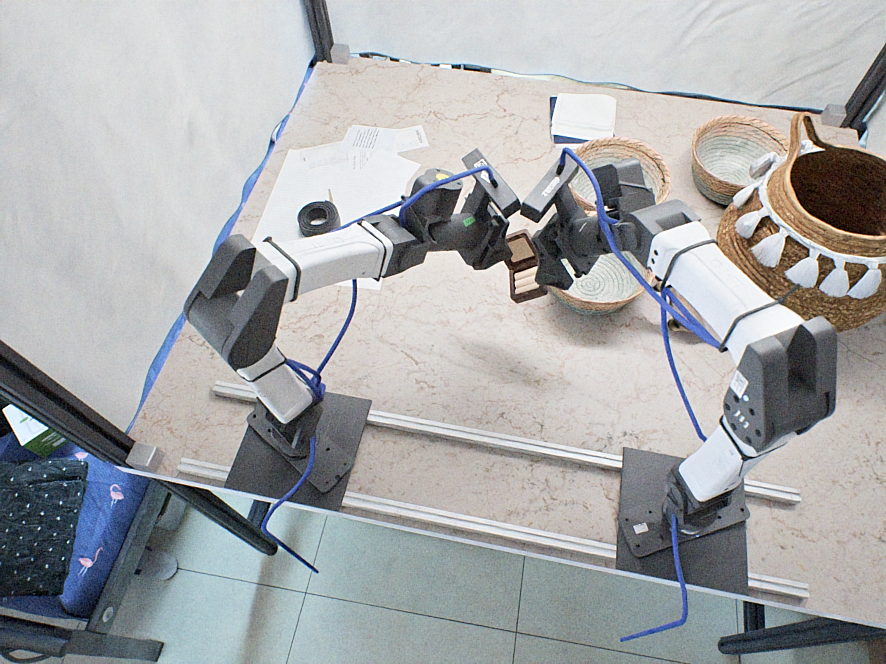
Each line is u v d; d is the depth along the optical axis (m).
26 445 1.370
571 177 0.859
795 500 0.968
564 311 1.180
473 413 1.070
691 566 0.911
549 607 1.681
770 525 0.967
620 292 1.194
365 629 1.655
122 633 1.651
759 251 1.016
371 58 1.758
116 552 1.402
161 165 1.049
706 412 1.069
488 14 1.443
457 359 1.126
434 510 0.963
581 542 0.936
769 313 0.612
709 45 1.396
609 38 1.428
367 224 0.808
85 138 0.854
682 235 0.700
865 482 1.002
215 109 1.187
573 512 0.980
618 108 1.486
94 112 0.866
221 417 1.069
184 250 1.138
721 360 1.122
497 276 1.224
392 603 1.688
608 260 1.231
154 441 1.046
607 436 1.047
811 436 1.044
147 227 1.020
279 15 1.366
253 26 1.254
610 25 1.400
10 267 0.778
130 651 1.480
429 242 0.848
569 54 1.490
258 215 1.312
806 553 0.944
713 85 1.479
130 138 0.951
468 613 1.674
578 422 1.060
